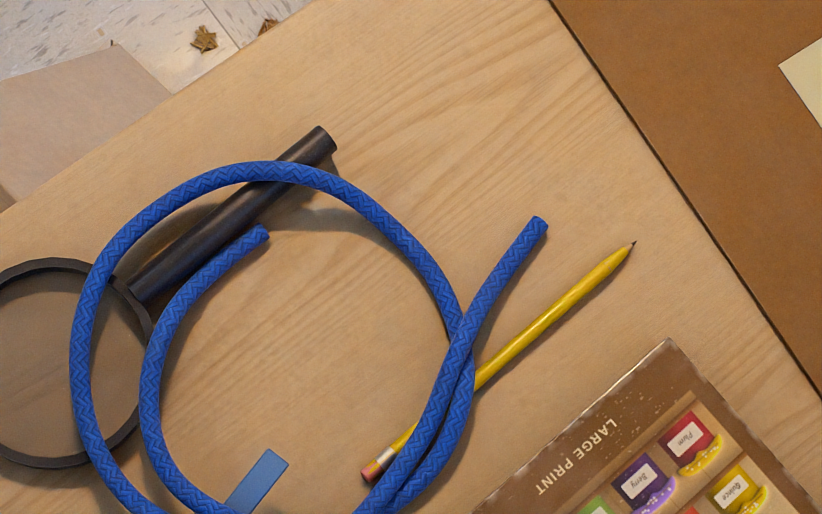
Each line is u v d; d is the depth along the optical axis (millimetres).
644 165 896
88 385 831
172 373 852
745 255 886
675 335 878
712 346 878
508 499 832
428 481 842
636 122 897
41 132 1411
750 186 894
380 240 876
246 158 879
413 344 866
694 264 887
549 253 882
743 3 916
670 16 911
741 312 883
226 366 855
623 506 836
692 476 842
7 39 1654
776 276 885
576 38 906
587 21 907
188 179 874
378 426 855
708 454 845
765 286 883
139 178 872
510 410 862
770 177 896
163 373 852
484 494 852
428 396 860
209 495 841
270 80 889
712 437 847
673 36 909
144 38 1665
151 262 850
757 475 845
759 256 886
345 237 875
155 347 832
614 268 877
